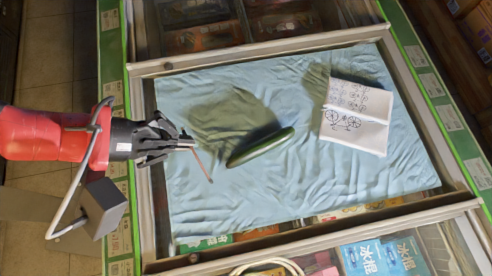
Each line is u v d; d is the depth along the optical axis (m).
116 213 0.316
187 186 0.637
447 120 0.717
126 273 0.569
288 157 0.668
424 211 0.610
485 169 0.675
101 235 0.329
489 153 1.575
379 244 0.709
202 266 0.560
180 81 0.740
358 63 0.775
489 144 1.587
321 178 0.651
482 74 1.620
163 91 0.728
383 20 0.839
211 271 0.596
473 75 1.617
